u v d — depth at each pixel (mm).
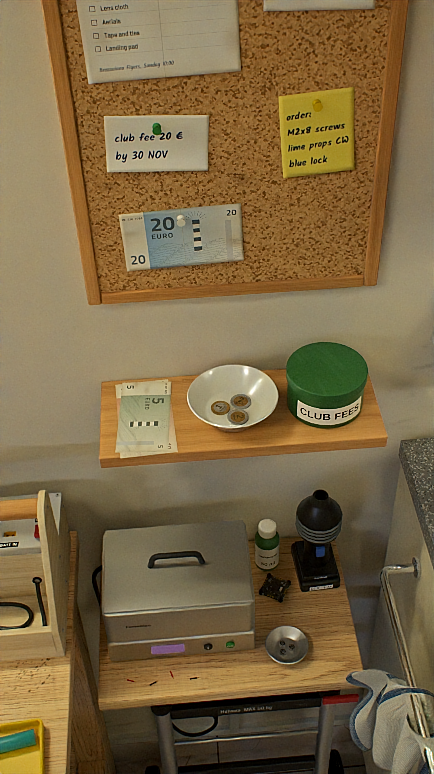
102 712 1663
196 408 1086
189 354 1137
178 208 982
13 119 910
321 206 994
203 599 1178
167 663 1246
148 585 1196
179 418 1101
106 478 1280
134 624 1185
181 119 912
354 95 910
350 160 954
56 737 1089
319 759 1536
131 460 1062
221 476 1296
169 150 934
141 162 937
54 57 856
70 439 1222
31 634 1129
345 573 1479
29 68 876
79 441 1226
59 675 1149
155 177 955
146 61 868
